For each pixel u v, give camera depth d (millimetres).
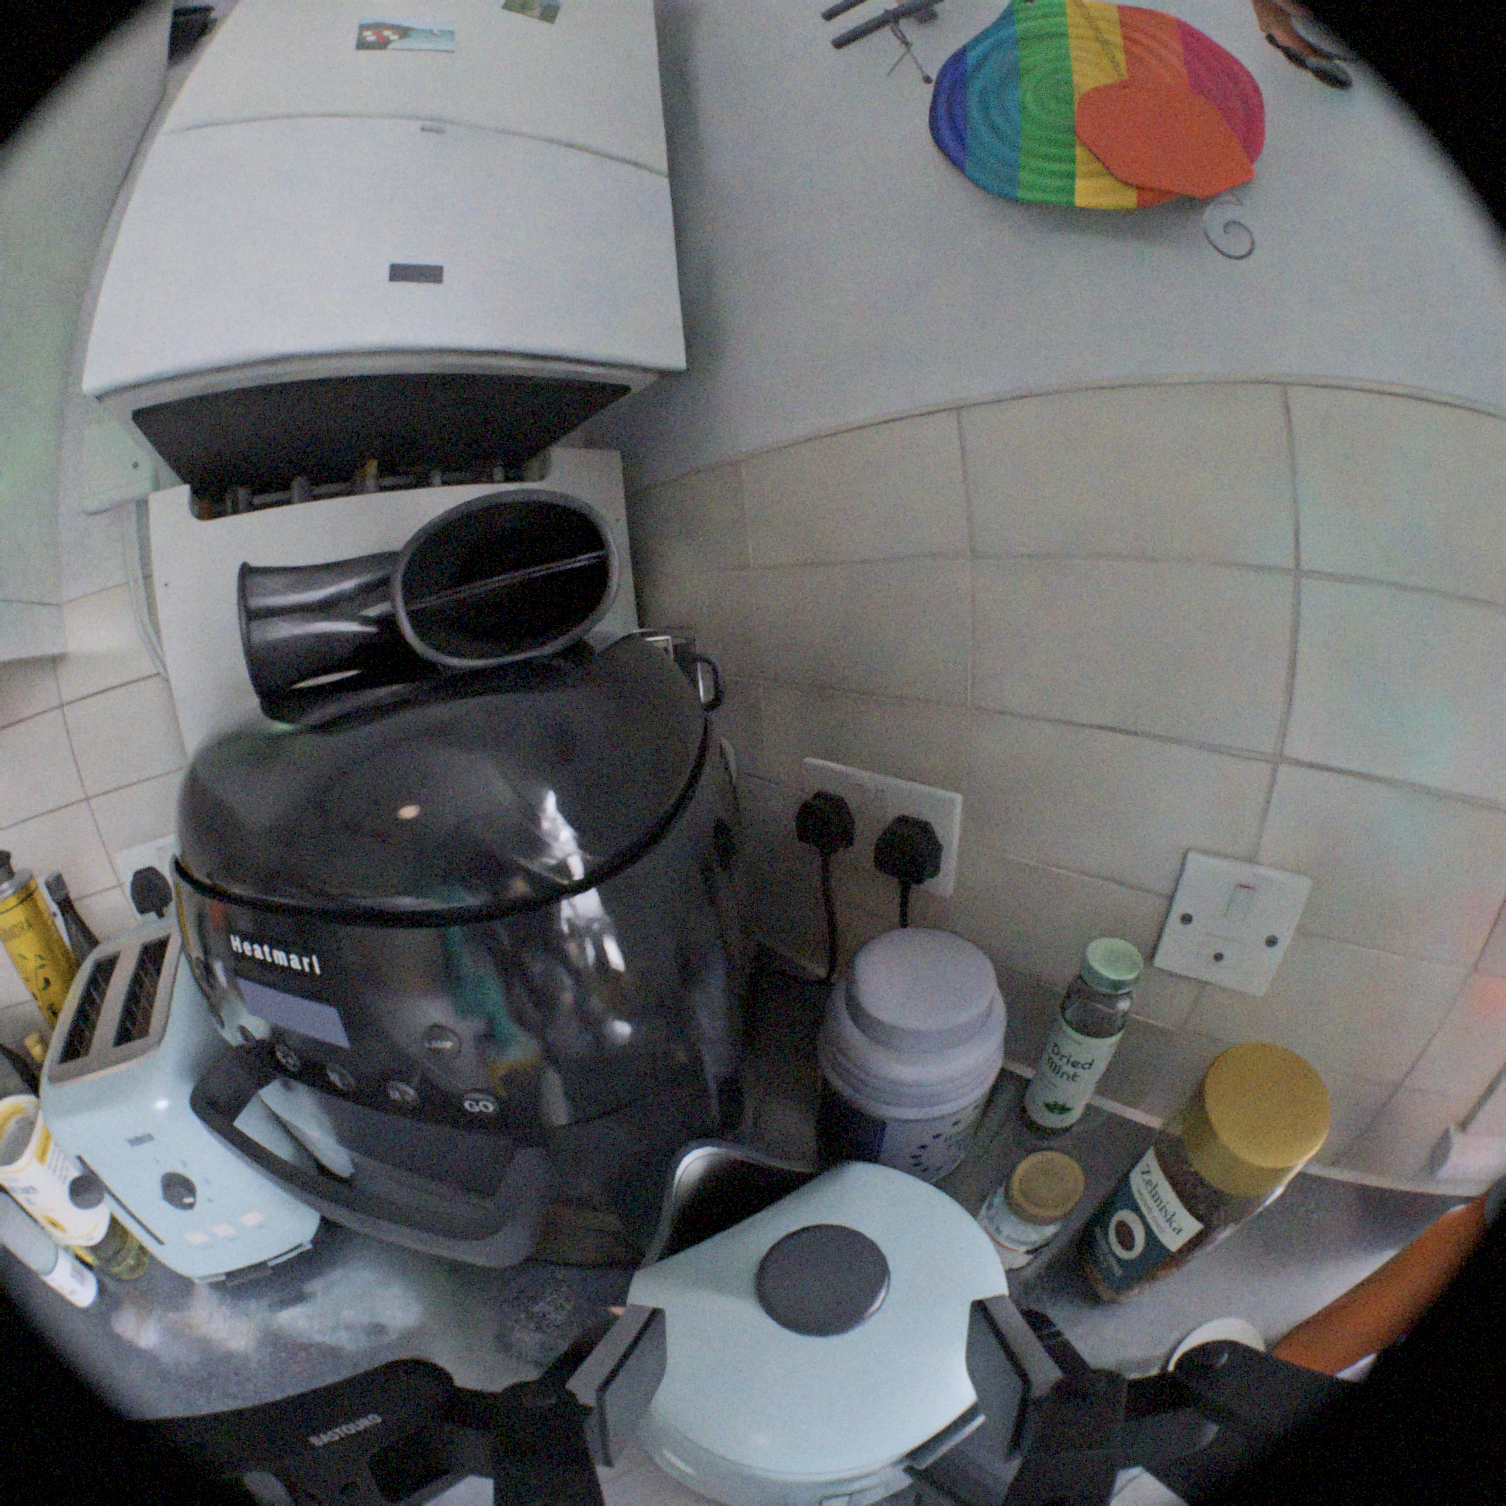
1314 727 169
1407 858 121
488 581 210
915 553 339
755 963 306
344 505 362
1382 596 124
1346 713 152
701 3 249
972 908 367
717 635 516
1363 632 137
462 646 232
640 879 170
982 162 183
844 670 411
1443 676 99
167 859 353
